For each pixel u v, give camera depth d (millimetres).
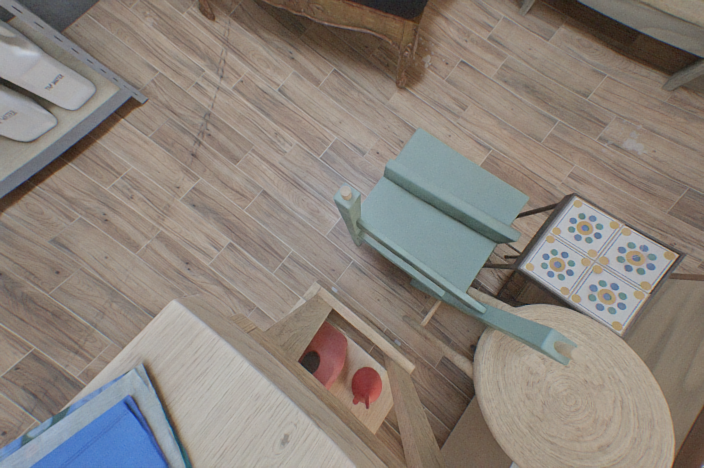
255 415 235
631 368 467
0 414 1039
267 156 1182
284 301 1083
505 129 1198
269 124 1206
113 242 1124
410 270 664
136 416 225
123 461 221
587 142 1185
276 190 1158
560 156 1177
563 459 448
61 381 1050
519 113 1209
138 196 1153
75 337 1071
